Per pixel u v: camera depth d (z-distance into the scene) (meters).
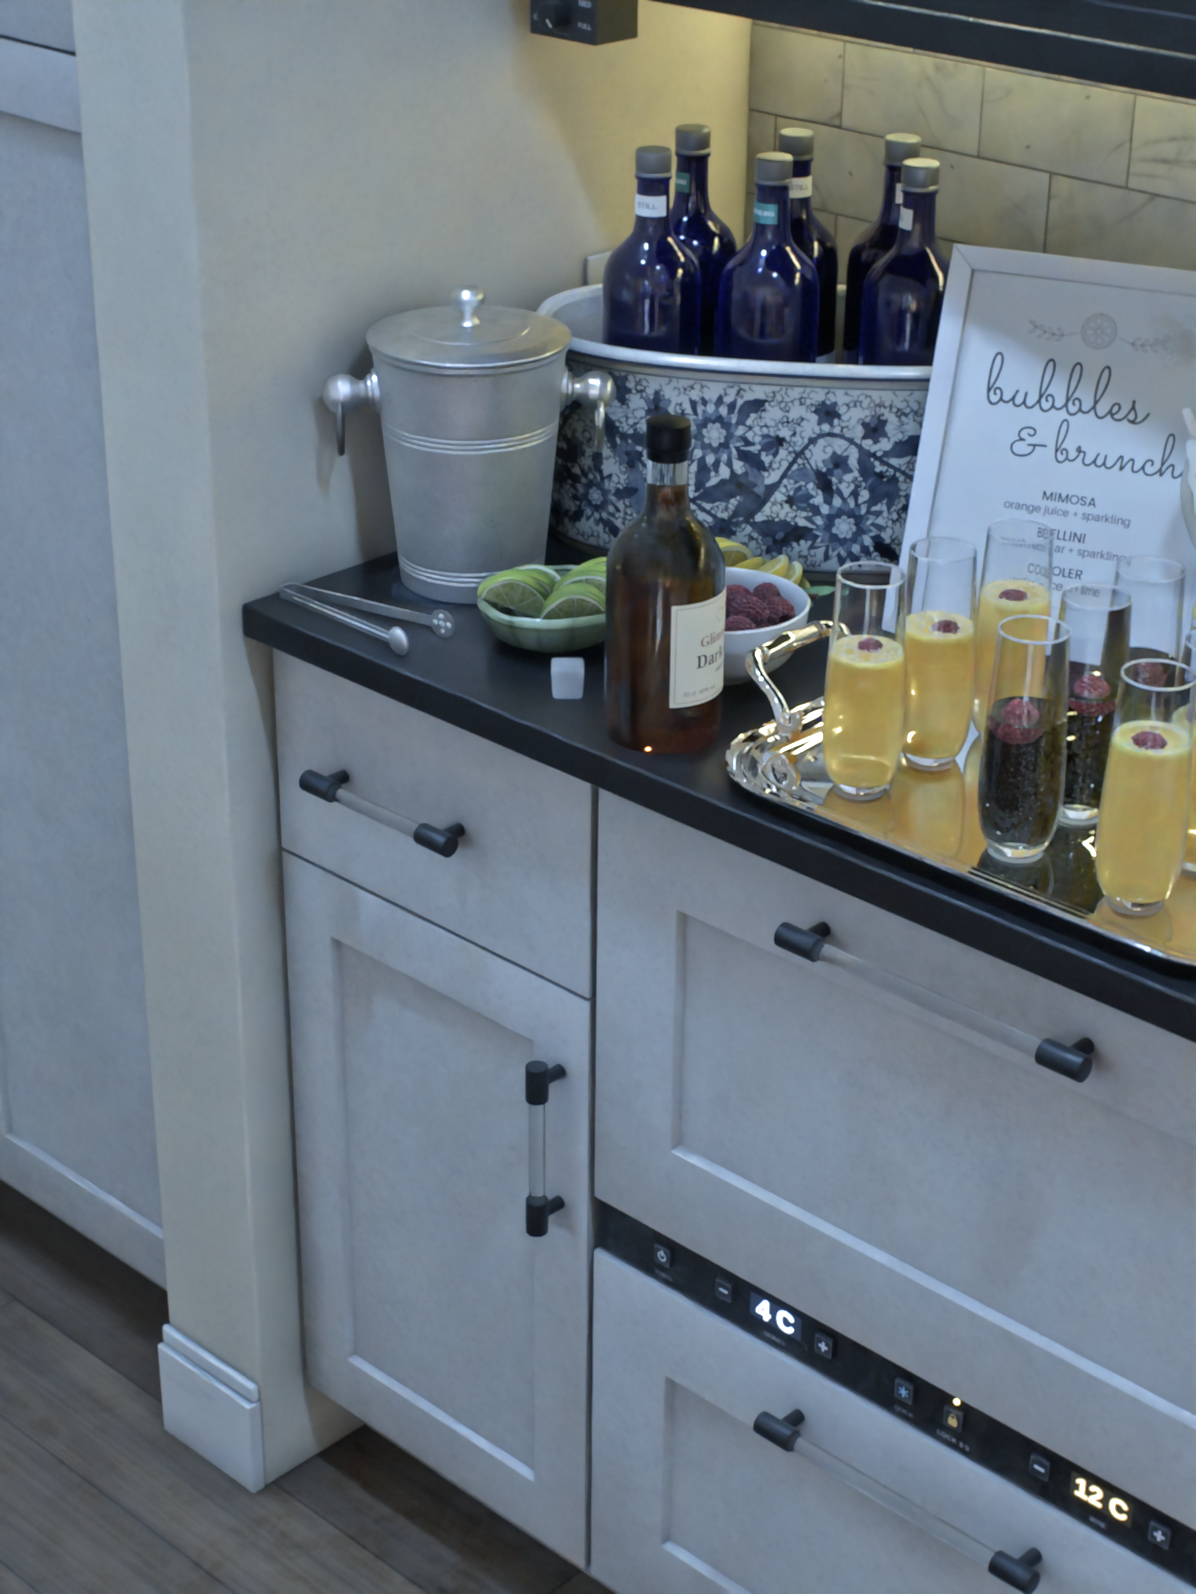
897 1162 2.005
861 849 1.908
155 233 2.175
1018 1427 1.995
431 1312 2.492
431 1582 2.573
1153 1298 1.873
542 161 2.393
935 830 1.926
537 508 2.284
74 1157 2.862
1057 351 2.199
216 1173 2.566
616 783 2.040
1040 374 2.205
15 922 2.792
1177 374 2.166
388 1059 2.412
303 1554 2.605
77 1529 2.633
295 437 2.284
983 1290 1.986
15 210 2.395
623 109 2.446
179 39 2.079
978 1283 1.987
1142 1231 1.861
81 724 2.586
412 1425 2.561
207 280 2.164
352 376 2.309
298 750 2.347
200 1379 2.680
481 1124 2.347
